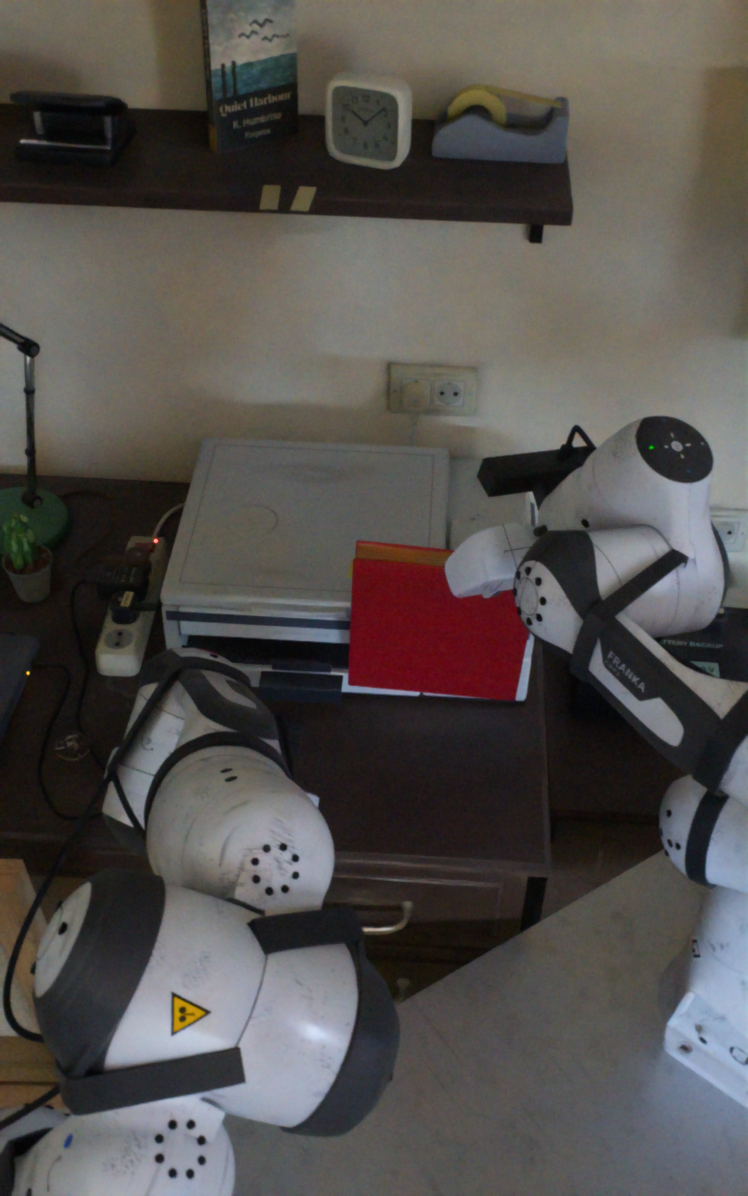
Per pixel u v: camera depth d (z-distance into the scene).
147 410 1.877
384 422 1.863
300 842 0.796
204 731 0.941
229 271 1.719
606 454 1.094
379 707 1.603
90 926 0.702
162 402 1.866
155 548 1.763
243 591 1.523
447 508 1.678
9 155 1.473
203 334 1.786
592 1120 1.340
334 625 1.531
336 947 0.778
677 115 1.542
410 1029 1.413
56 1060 0.741
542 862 1.434
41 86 1.570
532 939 1.499
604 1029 1.416
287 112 1.498
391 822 1.472
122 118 1.480
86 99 1.407
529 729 1.579
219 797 0.813
